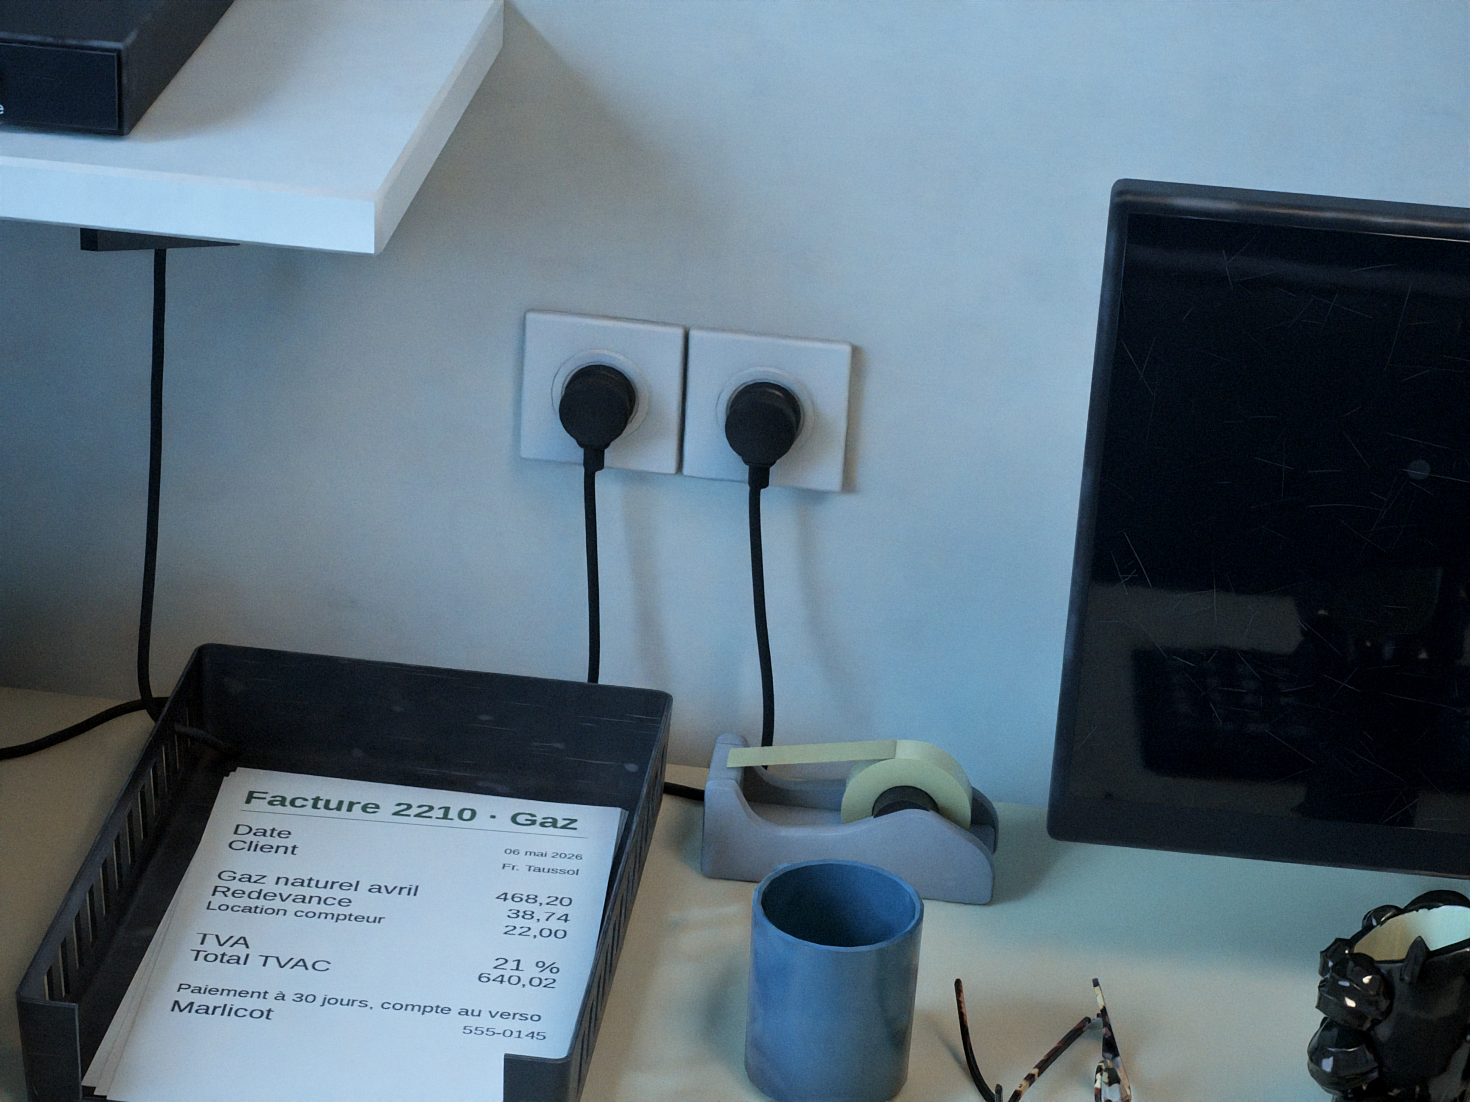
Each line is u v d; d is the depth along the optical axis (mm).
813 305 1948
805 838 1942
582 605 2044
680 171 1926
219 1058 1785
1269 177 1883
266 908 1902
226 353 2007
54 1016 1719
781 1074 1772
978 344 1945
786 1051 1764
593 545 1997
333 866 1940
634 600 2039
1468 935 1666
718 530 2013
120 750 2045
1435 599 1753
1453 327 1692
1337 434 1721
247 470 2037
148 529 1953
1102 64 1869
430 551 2043
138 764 1907
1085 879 1978
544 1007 1837
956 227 1918
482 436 2008
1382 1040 1641
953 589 2009
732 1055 1820
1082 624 1779
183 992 1832
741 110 1907
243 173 1664
